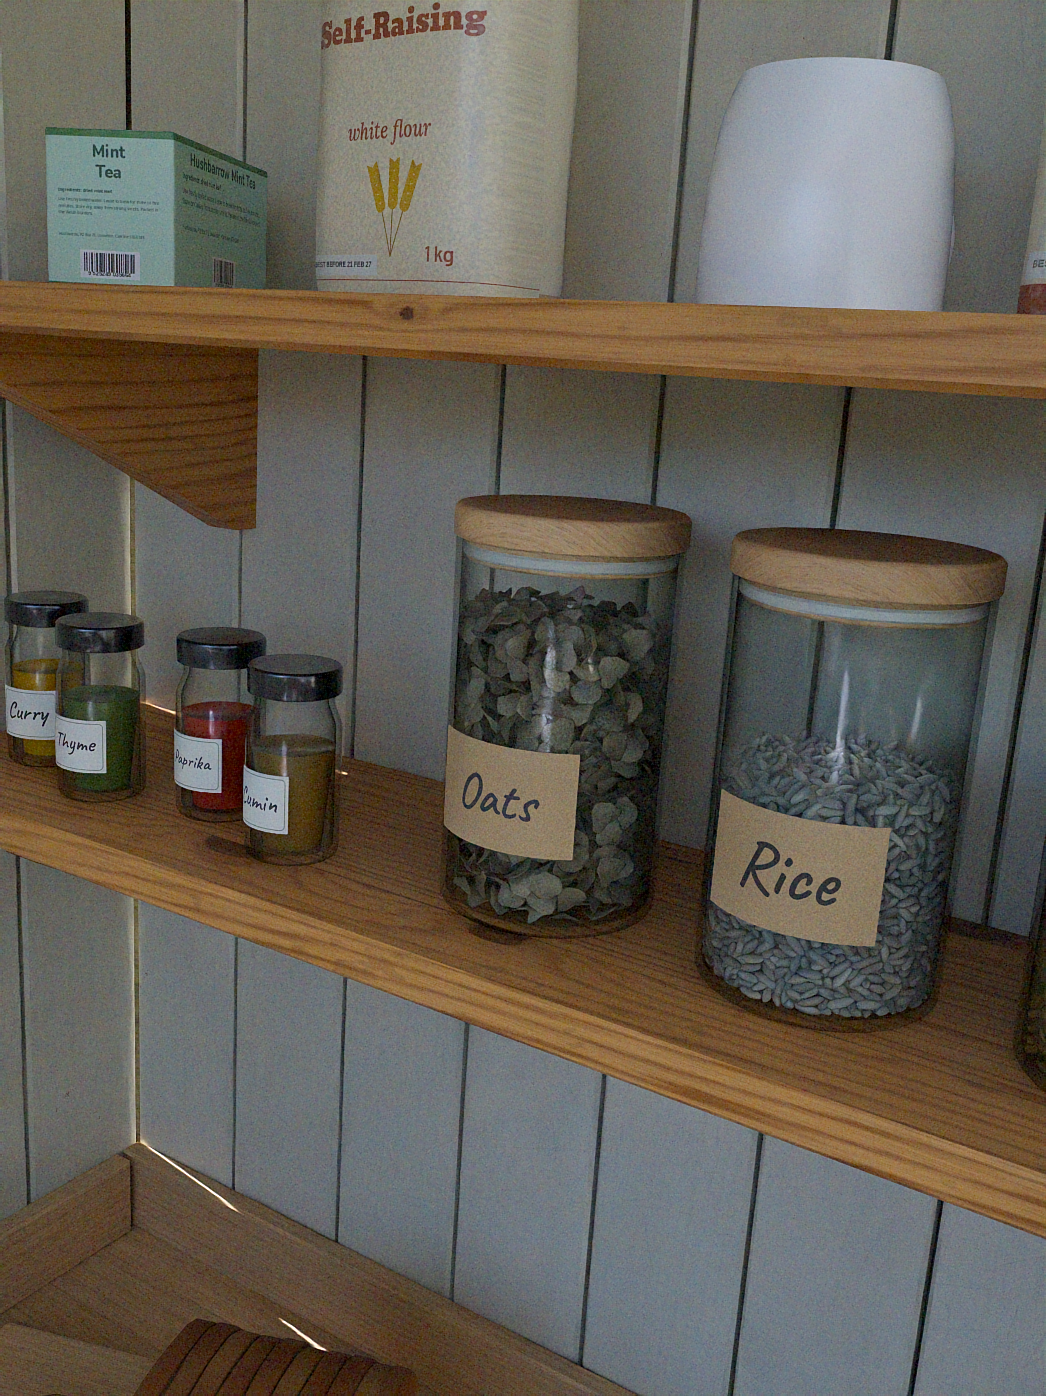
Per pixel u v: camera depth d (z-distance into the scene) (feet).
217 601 2.784
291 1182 2.970
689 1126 2.373
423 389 2.410
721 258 1.531
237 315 1.668
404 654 2.539
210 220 2.156
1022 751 1.947
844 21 1.907
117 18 2.620
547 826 1.809
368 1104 2.798
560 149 1.786
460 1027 2.627
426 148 1.722
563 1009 1.669
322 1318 2.913
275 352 2.583
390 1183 2.803
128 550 2.886
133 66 2.654
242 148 2.551
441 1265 2.763
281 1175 2.984
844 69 1.436
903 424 1.959
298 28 2.423
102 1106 3.122
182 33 2.572
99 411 2.309
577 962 1.797
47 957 2.900
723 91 2.019
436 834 2.248
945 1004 1.743
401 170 1.751
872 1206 2.205
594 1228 2.534
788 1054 1.587
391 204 1.769
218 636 2.206
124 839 2.135
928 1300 2.188
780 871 1.611
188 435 2.492
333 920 1.881
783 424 2.058
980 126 1.834
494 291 1.742
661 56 2.062
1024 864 1.974
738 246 1.507
